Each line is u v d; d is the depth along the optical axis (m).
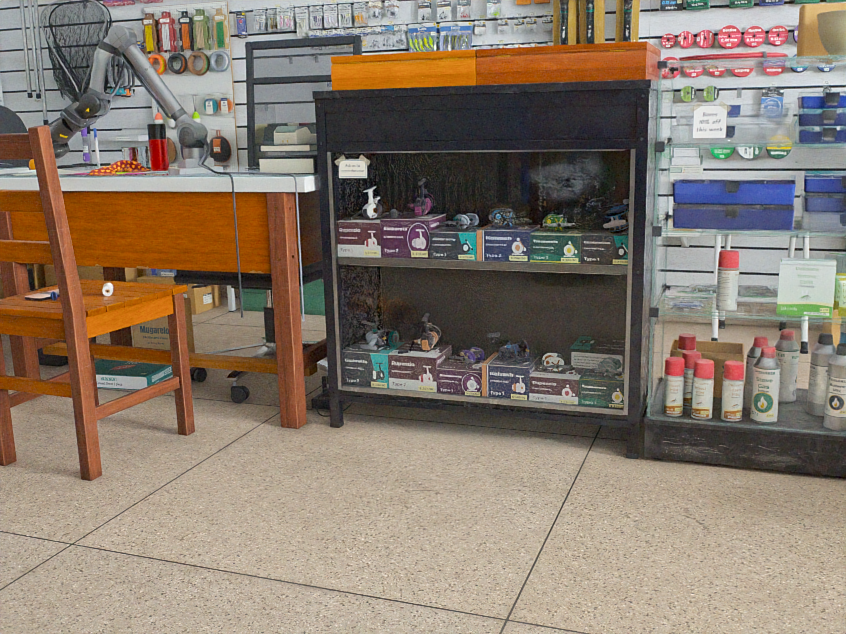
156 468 2.395
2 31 4.829
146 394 2.485
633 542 1.919
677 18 3.663
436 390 2.583
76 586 1.787
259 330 3.960
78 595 1.753
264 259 2.600
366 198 2.795
